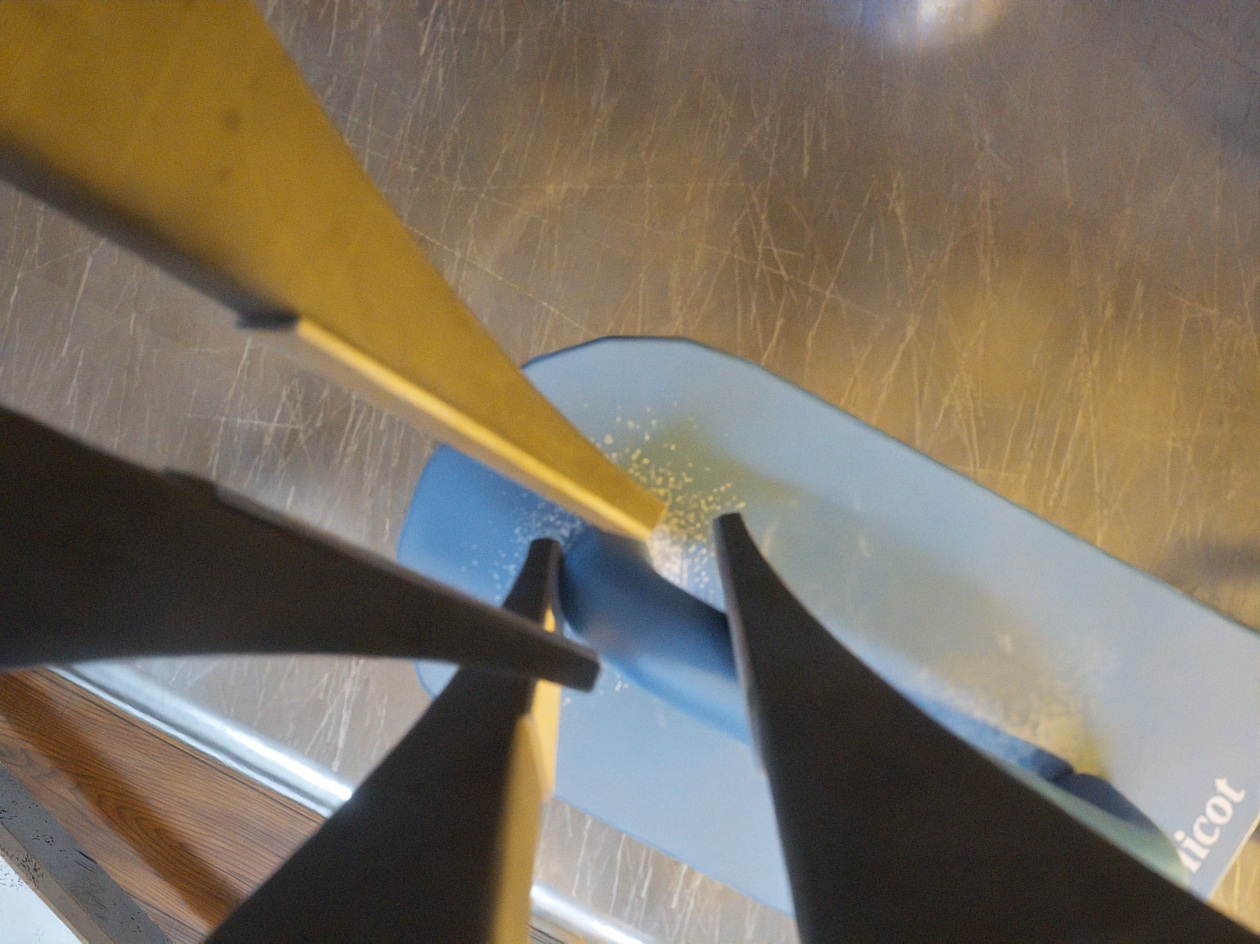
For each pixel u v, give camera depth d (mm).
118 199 71
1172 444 305
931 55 322
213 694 323
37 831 537
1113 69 317
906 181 319
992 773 93
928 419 312
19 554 69
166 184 73
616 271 324
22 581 69
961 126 319
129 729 1237
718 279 321
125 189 71
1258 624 299
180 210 74
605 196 327
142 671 325
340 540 87
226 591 80
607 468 108
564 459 104
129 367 335
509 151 330
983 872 81
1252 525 301
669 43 329
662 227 324
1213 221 310
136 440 332
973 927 76
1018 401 310
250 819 1215
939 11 323
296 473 327
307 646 86
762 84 326
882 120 321
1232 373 306
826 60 325
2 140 67
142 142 71
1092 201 314
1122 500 305
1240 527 302
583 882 308
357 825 99
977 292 314
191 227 75
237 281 79
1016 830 85
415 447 324
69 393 336
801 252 320
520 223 328
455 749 109
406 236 87
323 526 325
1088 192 314
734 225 322
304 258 81
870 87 323
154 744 1233
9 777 555
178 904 1213
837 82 324
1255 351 306
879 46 323
